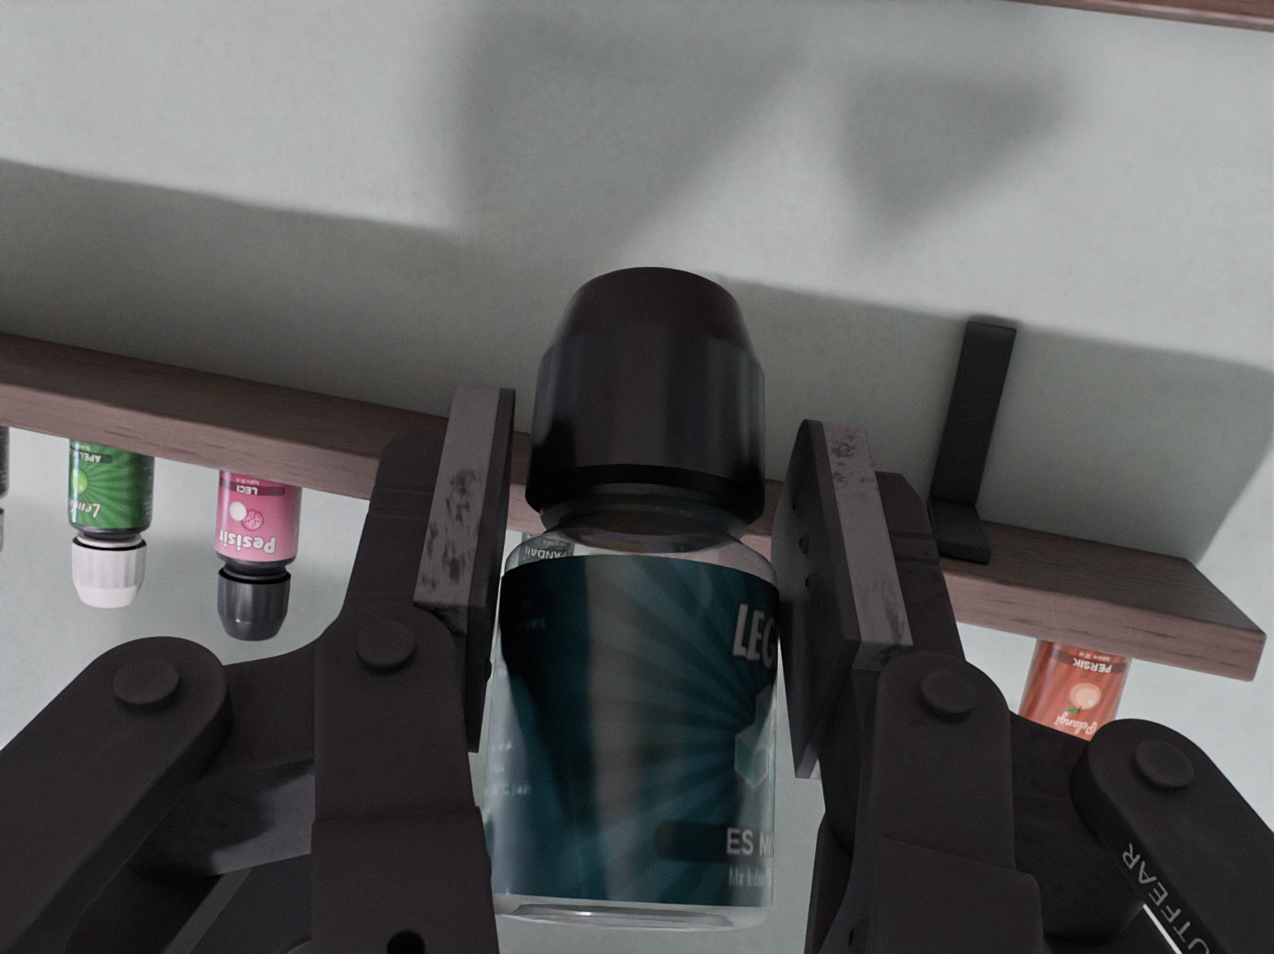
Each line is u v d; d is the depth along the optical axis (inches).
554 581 4.96
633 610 4.82
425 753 3.68
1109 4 17.09
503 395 5.13
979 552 16.38
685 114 19.25
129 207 21.71
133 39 20.94
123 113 21.31
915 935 3.21
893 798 3.78
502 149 20.02
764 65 18.82
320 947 2.98
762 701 5.04
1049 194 18.38
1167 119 17.80
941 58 18.26
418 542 4.64
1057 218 18.44
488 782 5.06
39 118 21.68
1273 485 18.69
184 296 21.90
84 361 21.04
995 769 3.92
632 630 4.80
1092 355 18.80
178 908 4.03
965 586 15.75
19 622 24.41
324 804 3.50
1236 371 18.41
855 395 19.73
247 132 20.90
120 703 3.66
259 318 21.68
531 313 20.58
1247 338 18.27
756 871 4.85
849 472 5.05
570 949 23.44
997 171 18.47
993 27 18.00
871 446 19.88
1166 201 18.06
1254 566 19.03
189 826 3.88
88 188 21.80
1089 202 18.29
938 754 3.93
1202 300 18.28
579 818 4.64
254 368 21.94
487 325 20.80
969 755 3.95
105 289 22.21
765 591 5.16
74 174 21.79
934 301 19.12
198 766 3.70
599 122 19.57
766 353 19.88
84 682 3.71
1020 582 15.69
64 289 22.39
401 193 20.57
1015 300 18.85
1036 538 18.81
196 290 21.82
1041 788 4.14
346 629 4.01
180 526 23.06
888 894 3.29
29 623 24.36
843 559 4.64
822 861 4.48
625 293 5.38
